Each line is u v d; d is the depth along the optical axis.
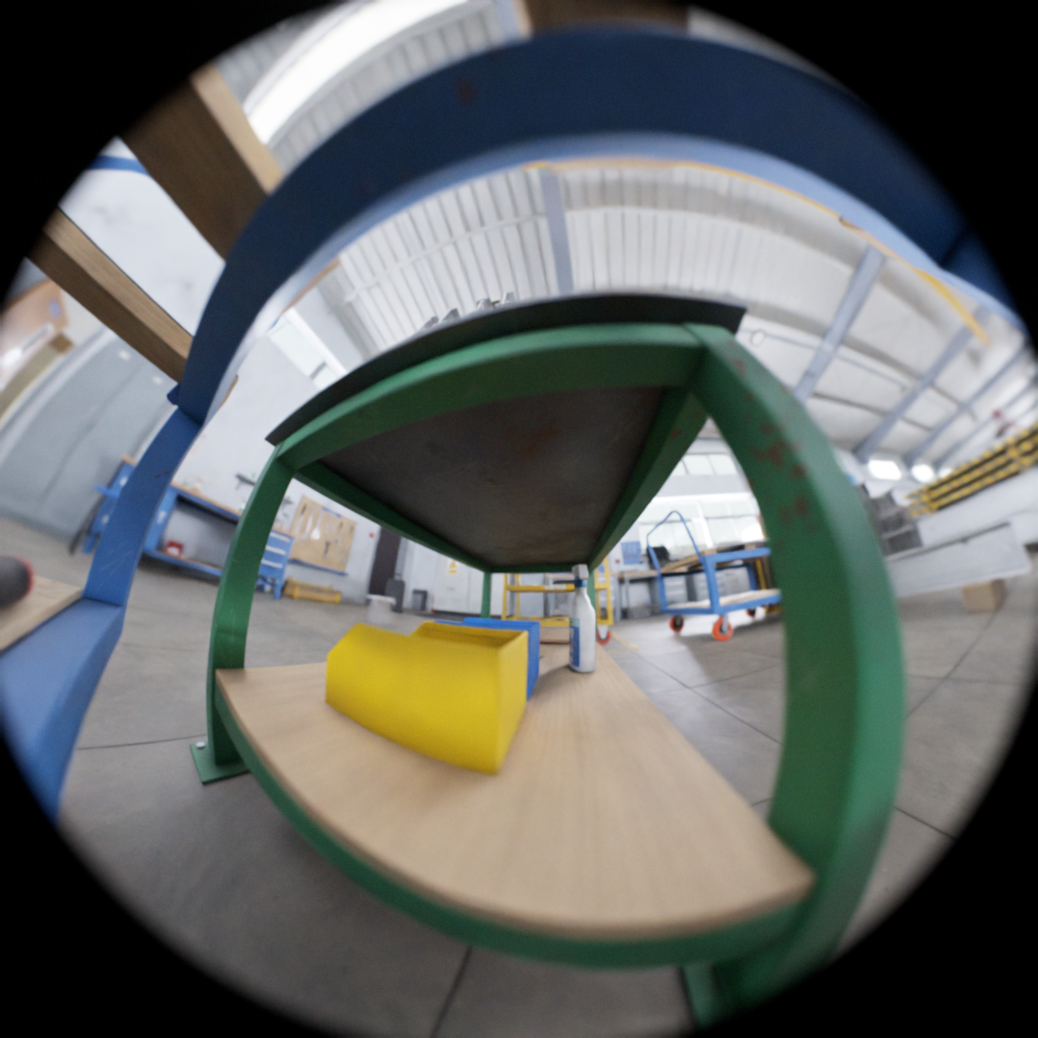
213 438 1.145
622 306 0.124
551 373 0.158
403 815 0.061
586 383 0.163
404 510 0.560
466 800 0.085
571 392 0.221
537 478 0.400
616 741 0.151
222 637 0.135
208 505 0.945
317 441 0.224
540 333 0.151
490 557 1.094
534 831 0.059
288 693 0.153
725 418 0.110
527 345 0.144
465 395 0.182
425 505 0.527
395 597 3.036
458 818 0.067
